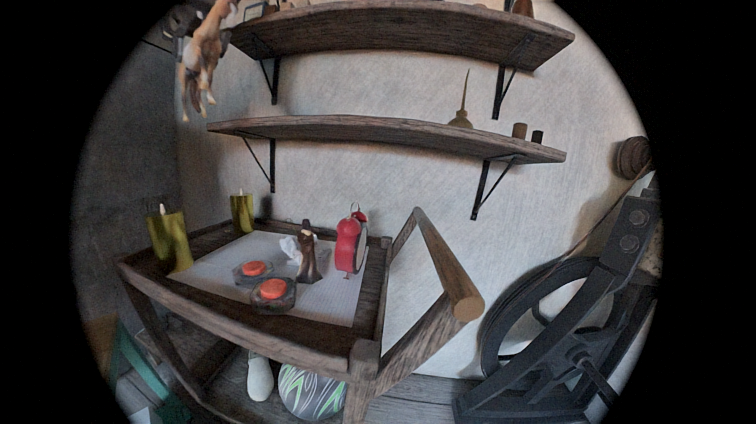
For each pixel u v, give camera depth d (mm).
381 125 349
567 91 370
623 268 300
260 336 198
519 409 555
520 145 307
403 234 543
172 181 711
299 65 493
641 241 262
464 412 589
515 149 315
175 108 612
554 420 518
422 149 523
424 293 681
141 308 304
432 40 369
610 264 337
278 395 562
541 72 372
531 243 543
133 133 485
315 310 283
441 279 178
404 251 640
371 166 567
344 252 336
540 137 326
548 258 545
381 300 294
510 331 670
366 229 404
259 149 612
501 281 608
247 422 451
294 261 398
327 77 495
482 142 328
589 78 336
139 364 332
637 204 275
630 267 282
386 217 613
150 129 545
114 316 285
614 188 416
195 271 322
